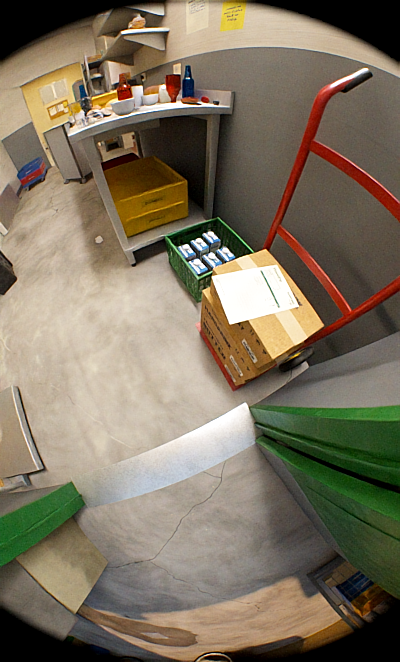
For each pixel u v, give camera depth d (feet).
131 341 3.263
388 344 1.251
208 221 3.204
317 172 1.260
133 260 3.591
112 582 1.403
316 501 1.229
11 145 3.615
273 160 1.606
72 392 2.937
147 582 1.531
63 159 4.158
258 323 1.568
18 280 3.774
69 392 2.934
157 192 2.702
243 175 2.212
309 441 1.297
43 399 2.855
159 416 2.869
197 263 2.938
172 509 2.322
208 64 0.782
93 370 3.081
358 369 1.355
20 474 2.058
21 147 4.231
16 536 0.621
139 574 1.631
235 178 2.397
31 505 1.234
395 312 1.250
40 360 3.101
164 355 3.192
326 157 0.728
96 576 1.146
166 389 3.013
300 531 2.036
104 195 2.072
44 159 6.036
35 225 4.567
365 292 1.536
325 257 1.850
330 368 2.073
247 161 1.951
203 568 1.785
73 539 1.613
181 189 2.841
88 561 1.379
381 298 0.932
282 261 2.608
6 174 4.286
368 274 1.407
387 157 0.541
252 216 2.639
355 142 0.684
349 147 0.771
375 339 1.611
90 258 3.893
